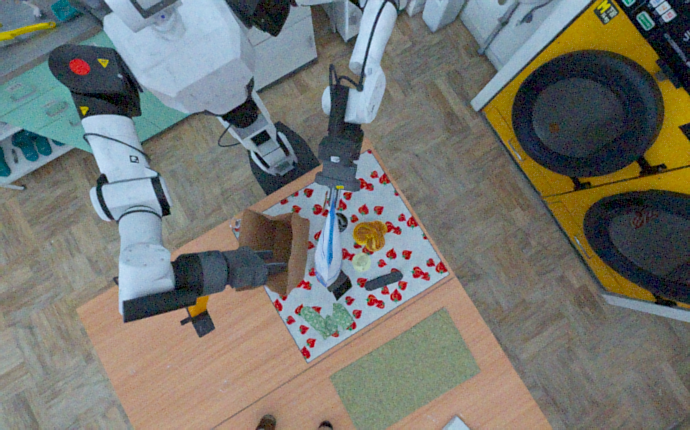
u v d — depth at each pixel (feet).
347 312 3.446
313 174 3.654
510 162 6.278
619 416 5.709
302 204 3.610
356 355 3.414
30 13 3.664
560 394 5.758
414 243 3.551
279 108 6.437
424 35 6.611
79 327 5.942
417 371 3.378
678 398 5.740
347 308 3.469
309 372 3.395
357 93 1.717
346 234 3.567
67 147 5.891
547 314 5.927
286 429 3.329
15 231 6.165
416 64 6.535
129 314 1.162
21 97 3.892
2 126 4.910
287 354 3.419
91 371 5.847
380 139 6.348
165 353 3.426
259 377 3.392
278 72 6.023
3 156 5.847
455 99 6.440
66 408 5.773
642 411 5.717
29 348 5.902
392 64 6.538
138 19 1.431
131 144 1.818
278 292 2.396
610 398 5.746
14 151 5.850
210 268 1.482
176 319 3.468
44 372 5.849
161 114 5.696
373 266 3.522
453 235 6.112
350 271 3.517
